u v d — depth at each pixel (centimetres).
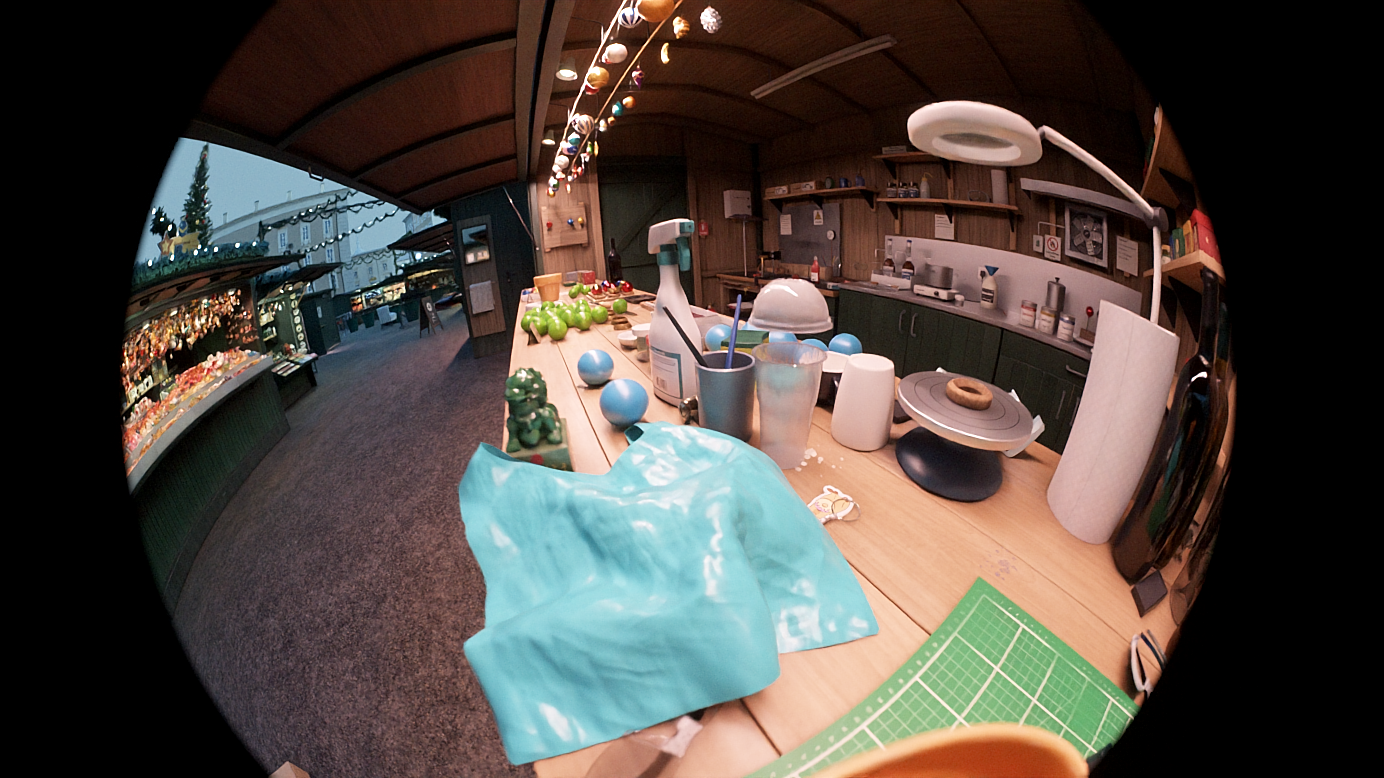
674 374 51.4
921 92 136.5
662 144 306.8
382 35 30.6
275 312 338.7
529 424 33.2
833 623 19.2
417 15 31.7
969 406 28.4
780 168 321.5
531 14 51.8
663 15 42.9
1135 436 10.7
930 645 15.5
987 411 27.6
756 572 21.8
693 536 20.1
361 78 41.8
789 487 28.0
